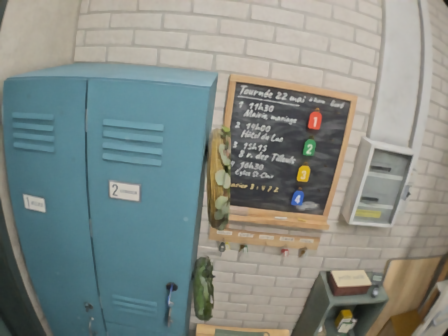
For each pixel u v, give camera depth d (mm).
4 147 777
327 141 1289
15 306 930
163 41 1181
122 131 747
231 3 1114
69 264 917
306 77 1209
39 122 746
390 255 1514
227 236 1473
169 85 702
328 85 1215
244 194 1396
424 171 1325
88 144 763
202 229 1489
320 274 1510
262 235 1463
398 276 1516
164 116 730
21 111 735
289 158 1325
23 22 741
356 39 1131
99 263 904
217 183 784
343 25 1116
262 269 1564
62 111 733
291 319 1705
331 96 1208
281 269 1561
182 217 826
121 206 824
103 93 714
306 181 1332
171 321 977
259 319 1710
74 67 971
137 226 844
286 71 1205
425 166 1315
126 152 767
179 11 1134
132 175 789
